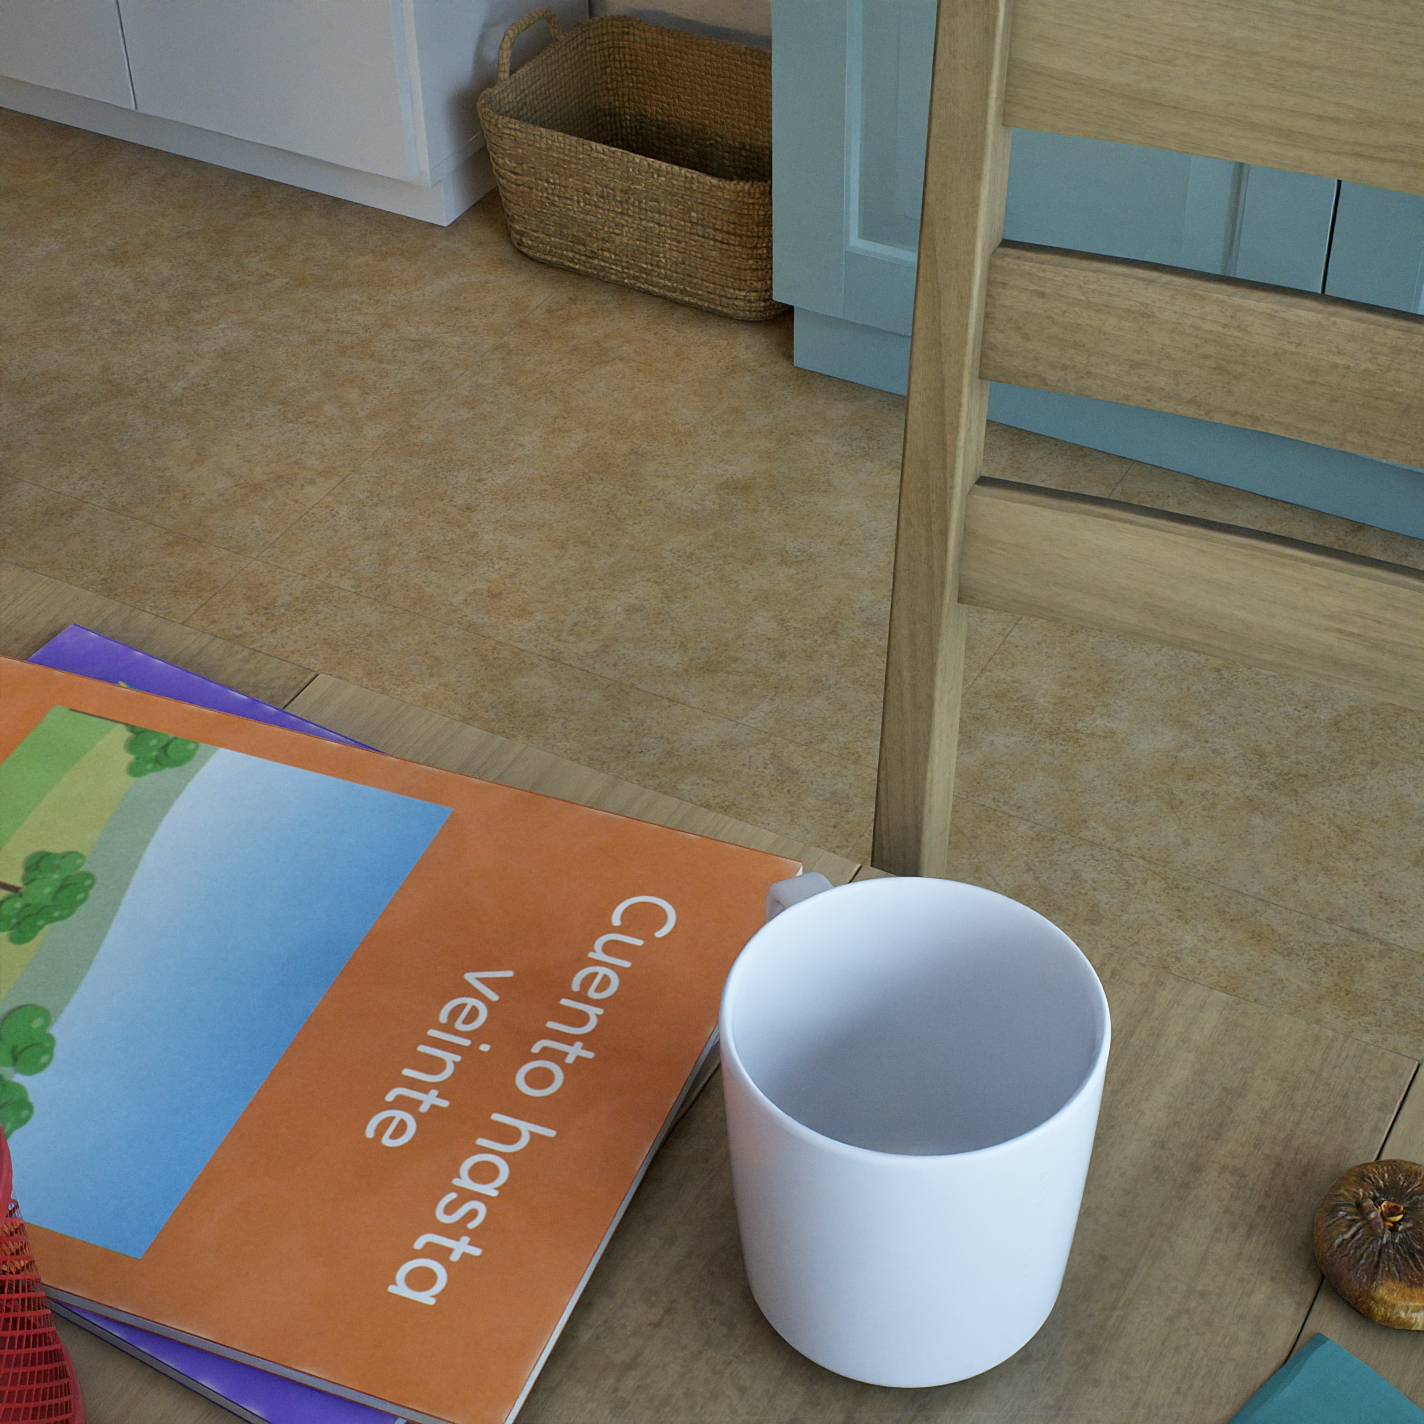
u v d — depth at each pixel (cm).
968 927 62.4
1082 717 197.1
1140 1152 68.0
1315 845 185.7
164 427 229.8
